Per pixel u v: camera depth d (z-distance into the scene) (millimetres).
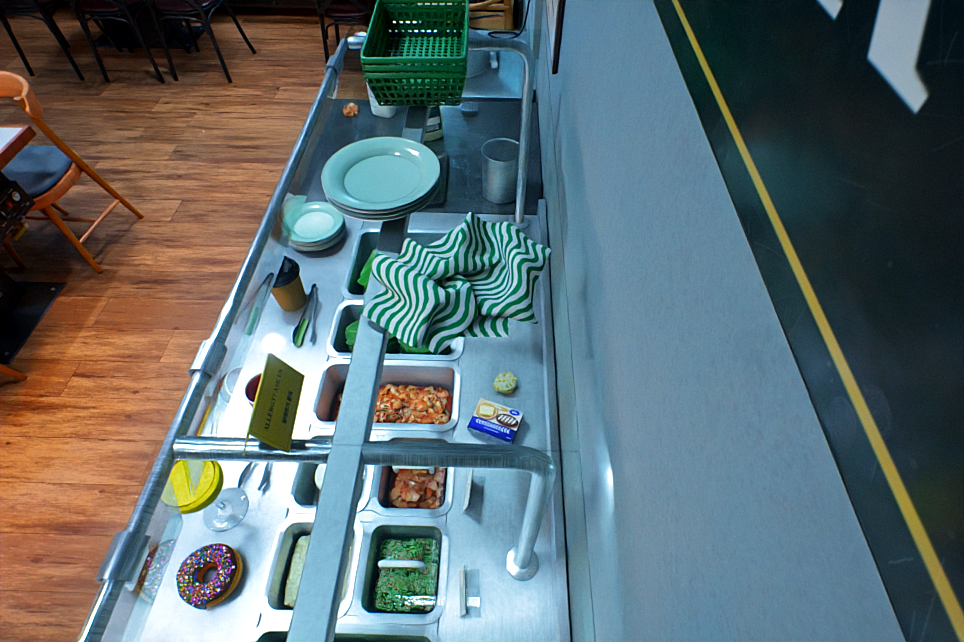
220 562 881
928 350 128
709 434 310
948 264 123
